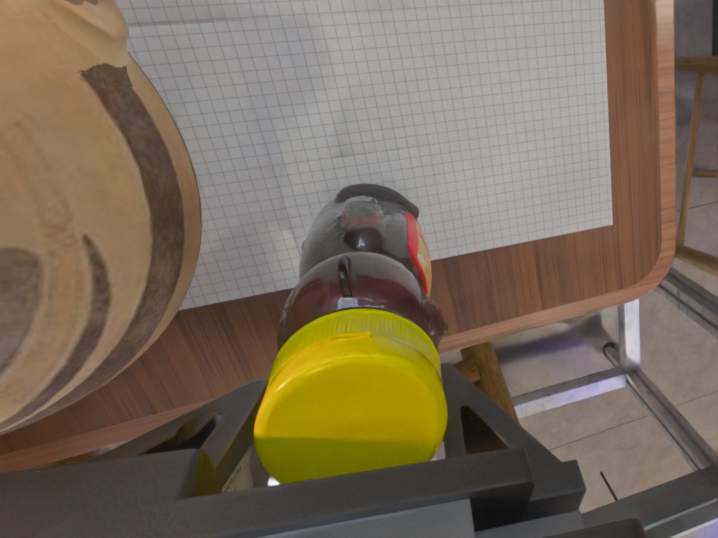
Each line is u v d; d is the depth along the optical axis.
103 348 0.144
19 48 0.116
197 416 0.106
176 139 0.153
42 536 0.069
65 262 0.127
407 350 0.111
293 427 0.102
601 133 0.263
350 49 0.211
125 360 0.158
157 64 0.191
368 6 0.208
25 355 0.130
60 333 0.133
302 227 0.229
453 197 0.248
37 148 0.118
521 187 0.259
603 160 0.269
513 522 0.096
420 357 0.113
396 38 0.216
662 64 0.261
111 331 0.143
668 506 0.425
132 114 0.137
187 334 0.229
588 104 0.255
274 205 0.222
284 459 0.104
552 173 0.262
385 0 0.209
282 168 0.218
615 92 0.258
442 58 0.224
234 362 0.241
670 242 0.304
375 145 0.228
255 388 0.120
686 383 1.387
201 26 0.192
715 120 1.122
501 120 0.243
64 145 0.121
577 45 0.243
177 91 0.196
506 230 0.264
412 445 0.113
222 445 0.094
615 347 1.216
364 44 0.212
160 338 0.226
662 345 1.307
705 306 0.742
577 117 0.256
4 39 0.114
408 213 0.215
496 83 0.236
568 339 1.197
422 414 0.111
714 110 1.112
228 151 0.209
